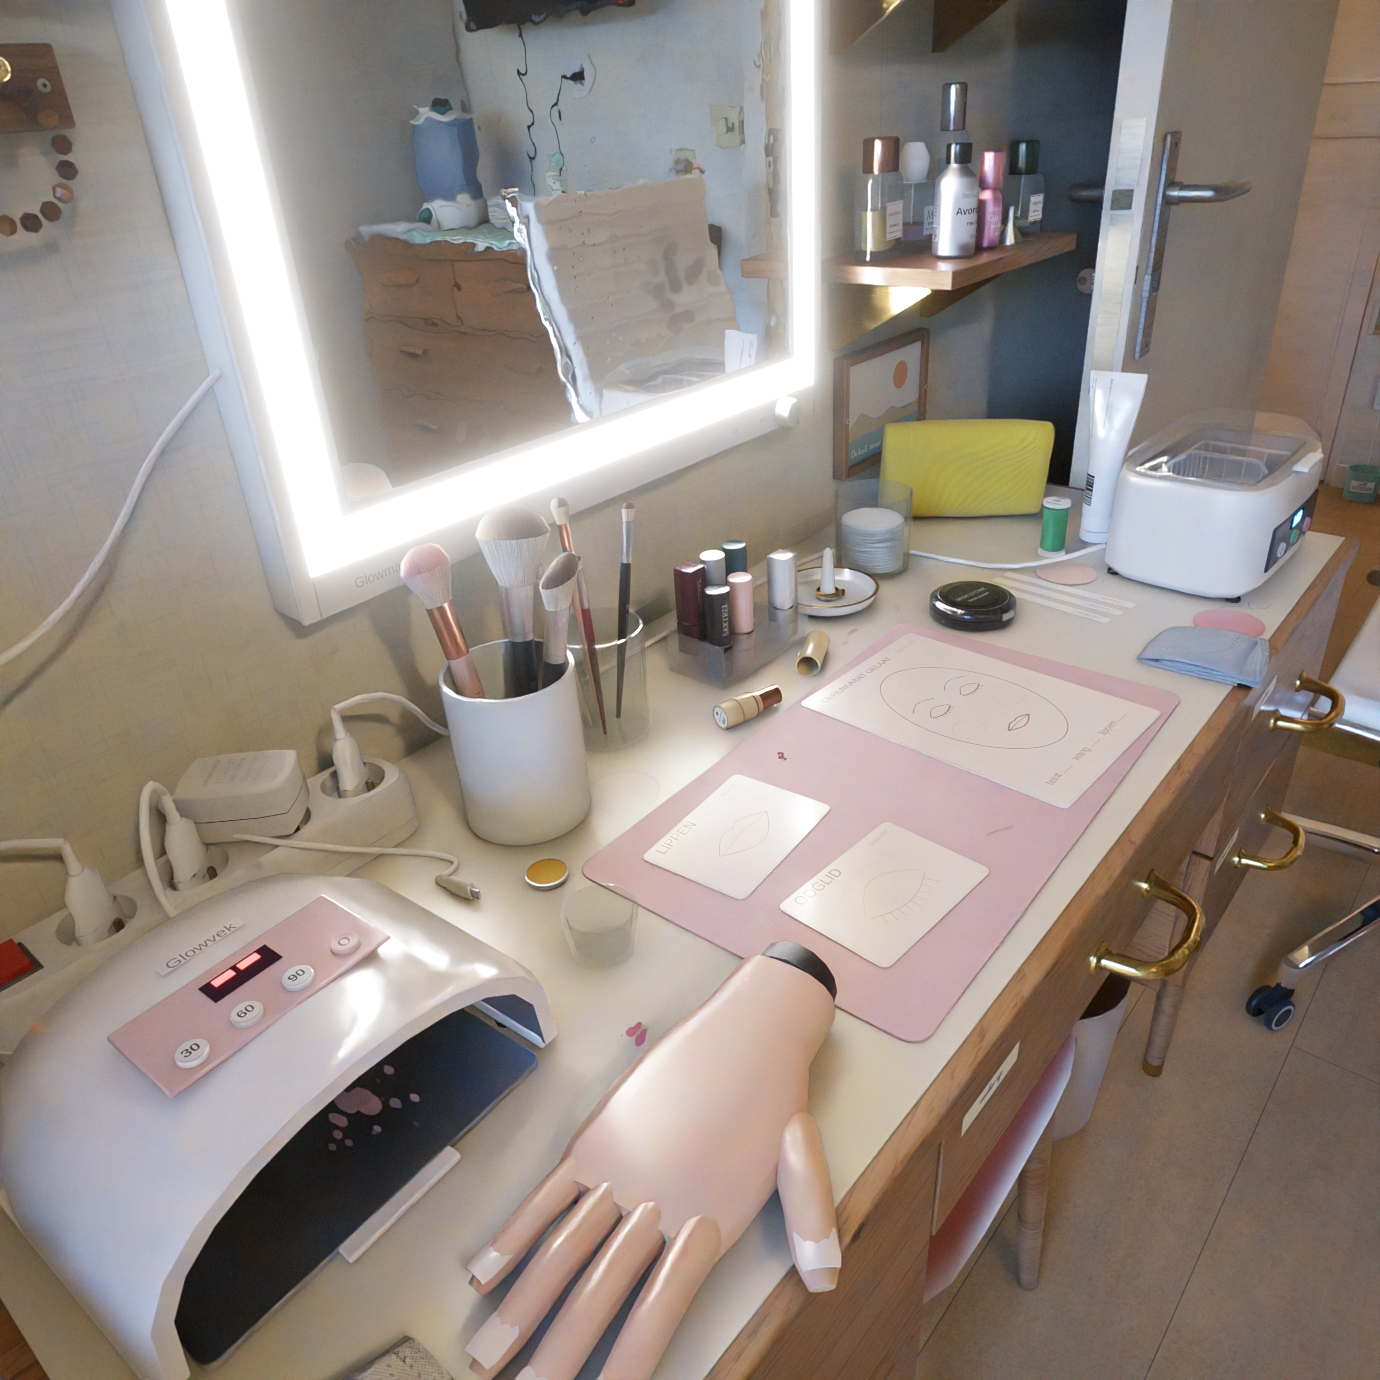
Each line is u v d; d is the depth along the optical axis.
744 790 0.685
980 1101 0.524
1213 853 0.874
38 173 0.494
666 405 0.822
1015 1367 1.078
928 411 1.223
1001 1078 0.543
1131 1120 1.325
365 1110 0.479
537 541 0.620
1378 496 3.137
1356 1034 1.419
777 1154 0.425
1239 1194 1.229
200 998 0.430
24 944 0.536
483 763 0.623
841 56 0.921
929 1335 1.111
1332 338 3.080
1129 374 0.944
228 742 0.655
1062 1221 1.213
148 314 0.549
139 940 0.482
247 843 0.601
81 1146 0.394
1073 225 1.382
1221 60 1.098
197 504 0.598
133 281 0.539
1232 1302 1.121
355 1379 0.372
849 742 0.730
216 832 0.592
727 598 0.785
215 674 0.635
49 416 0.527
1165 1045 1.348
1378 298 2.754
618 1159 0.425
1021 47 1.152
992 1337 1.105
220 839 0.595
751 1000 0.480
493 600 0.790
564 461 0.756
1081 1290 1.143
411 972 0.446
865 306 0.984
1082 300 1.473
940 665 0.815
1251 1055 1.400
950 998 0.522
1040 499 1.063
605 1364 0.365
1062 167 1.310
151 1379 0.373
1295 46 1.364
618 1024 0.522
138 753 0.612
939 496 1.070
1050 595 0.919
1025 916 0.572
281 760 0.607
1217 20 1.050
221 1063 0.404
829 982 0.498
